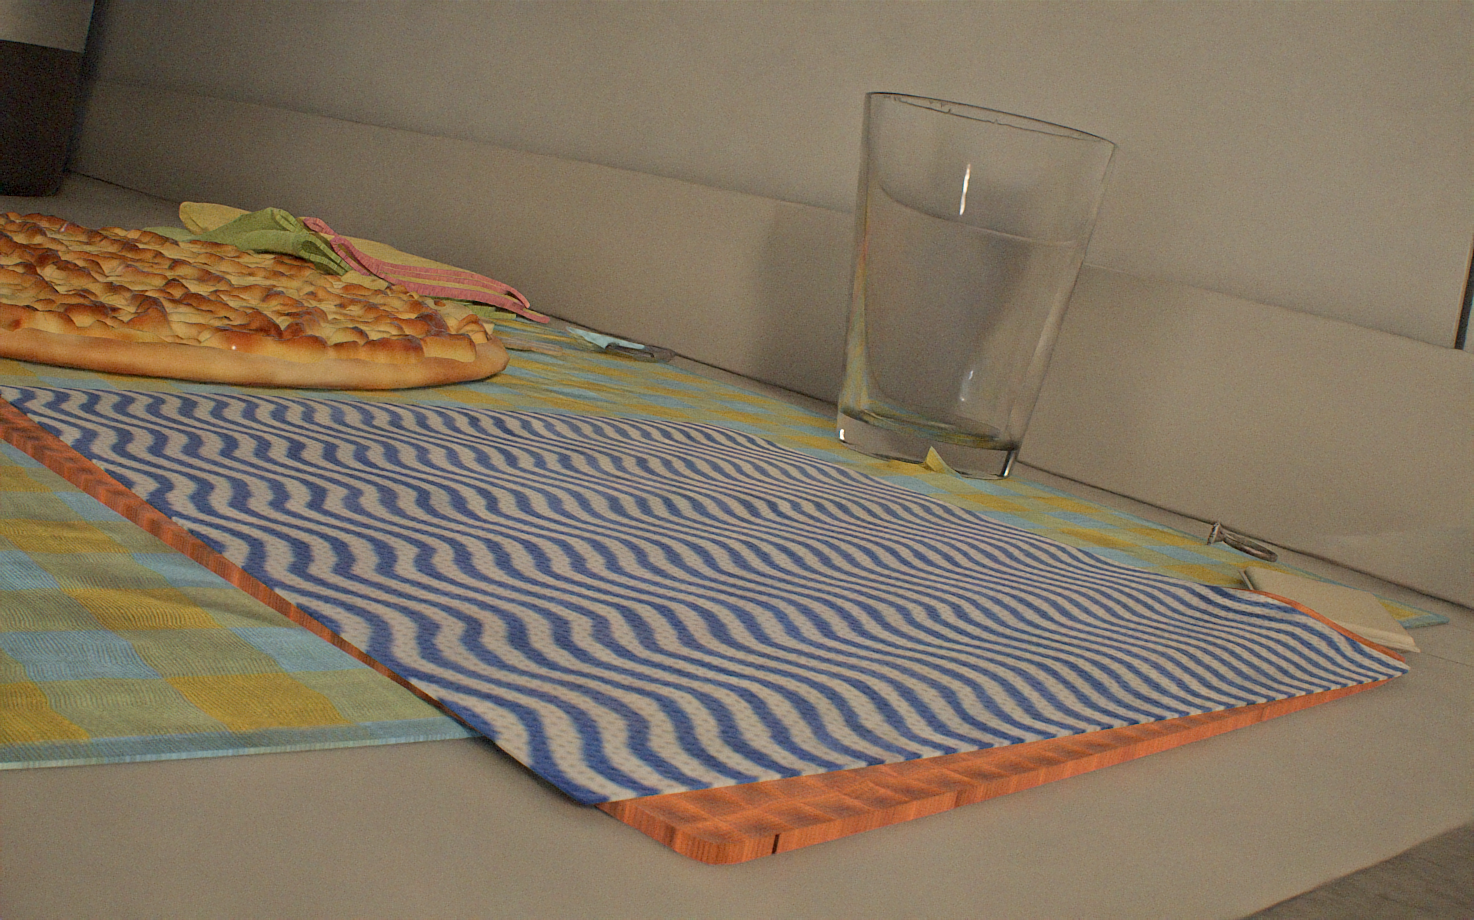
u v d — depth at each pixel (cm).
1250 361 57.0
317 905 16.9
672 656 27.4
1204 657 35.0
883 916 19.6
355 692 23.5
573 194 84.4
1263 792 27.3
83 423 35.7
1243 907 21.8
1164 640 35.6
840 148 73.8
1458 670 40.6
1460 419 51.1
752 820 21.2
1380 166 55.3
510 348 67.5
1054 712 28.7
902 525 43.4
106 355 43.2
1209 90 60.4
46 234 63.0
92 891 15.9
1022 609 36.1
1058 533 49.2
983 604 35.8
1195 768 28.1
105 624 23.9
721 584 33.0
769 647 29.1
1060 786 25.8
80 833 17.2
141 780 19.0
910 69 71.1
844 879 20.6
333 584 27.5
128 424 36.6
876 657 29.7
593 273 83.0
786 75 76.4
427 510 34.3
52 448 32.9
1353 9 56.0
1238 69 59.5
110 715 20.5
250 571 27.2
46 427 34.6
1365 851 25.0
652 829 20.7
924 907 20.1
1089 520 52.9
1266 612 39.8
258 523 30.4
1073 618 36.1
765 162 77.2
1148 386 60.0
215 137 114.0
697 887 19.5
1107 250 63.6
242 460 35.3
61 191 110.1
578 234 83.9
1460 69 53.0
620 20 85.2
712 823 20.8
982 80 68.2
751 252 75.0
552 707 23.6
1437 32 53.6
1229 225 59.7
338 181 101.2
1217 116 60.1
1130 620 37.0
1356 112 55.9
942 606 34.9
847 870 20.9
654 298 79.6
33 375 41.9
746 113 78.2
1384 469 53.1
